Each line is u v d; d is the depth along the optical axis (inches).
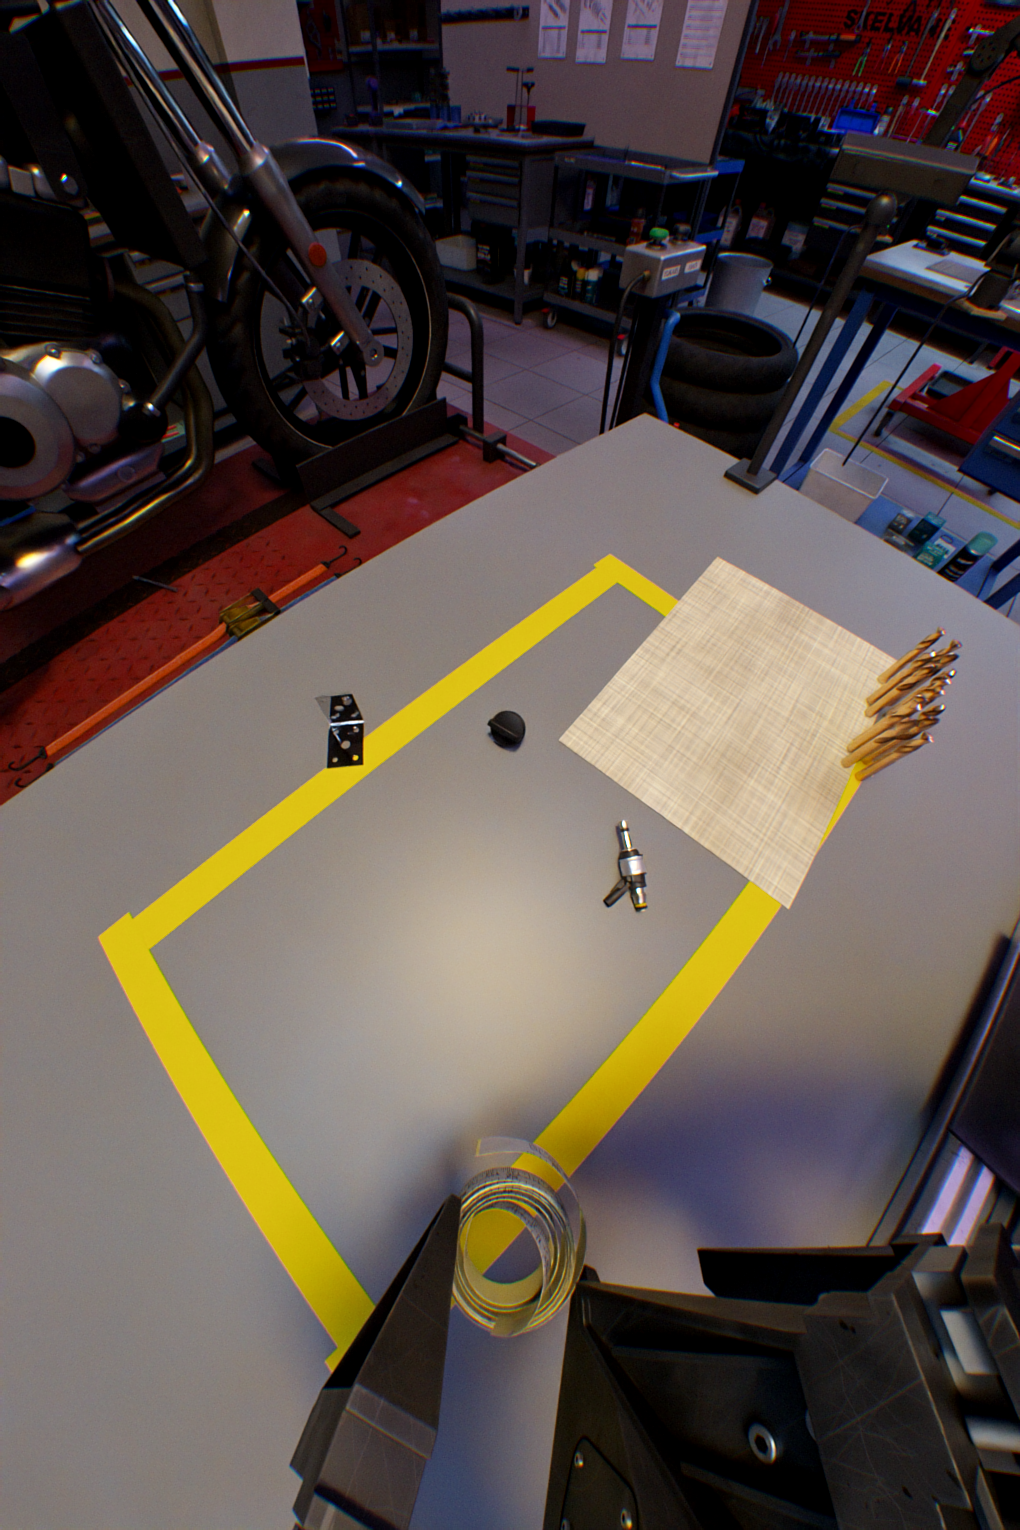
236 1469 8.17
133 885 14.65
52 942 13.71
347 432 41.02
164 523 41.51
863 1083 11.84
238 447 82.80
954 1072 11.83
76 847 15.23
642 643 19.35
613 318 95.95
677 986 13.28
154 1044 12.43
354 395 91.61
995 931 13.67
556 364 98.49
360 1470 3.37
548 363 98.71
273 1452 8.35
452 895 14.63
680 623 19.82
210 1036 12.61
